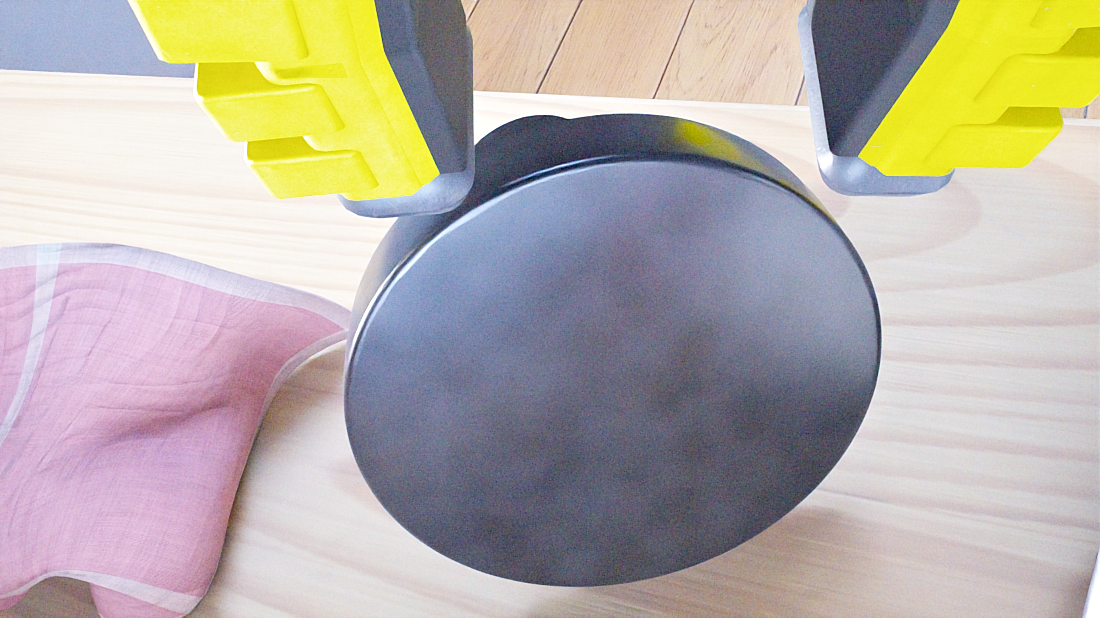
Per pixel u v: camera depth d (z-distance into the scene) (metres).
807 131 0.222
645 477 0.151
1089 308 0.181
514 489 0.148
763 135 0.225
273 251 0.248
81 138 0.298
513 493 0.149
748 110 0.230
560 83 1.415
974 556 0.163
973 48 0.086
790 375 0.144
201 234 0.259
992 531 0.165
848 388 0.147
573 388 0.140
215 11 0.077
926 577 0.163
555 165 0.122
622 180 0.124
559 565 0.158
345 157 0.097
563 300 0.132
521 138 0.131
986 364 0.181
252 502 0.209
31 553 0.175
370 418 0.138
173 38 0.079
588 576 0.160
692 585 0.173
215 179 0.270
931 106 0.094
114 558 0.176
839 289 0.137
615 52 1.418
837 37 0.102
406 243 0.128
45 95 0.316
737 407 0.146
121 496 0.179
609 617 0.174
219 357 0.196
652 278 0.132
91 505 0.177
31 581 0.178
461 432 0.141
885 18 0.091
